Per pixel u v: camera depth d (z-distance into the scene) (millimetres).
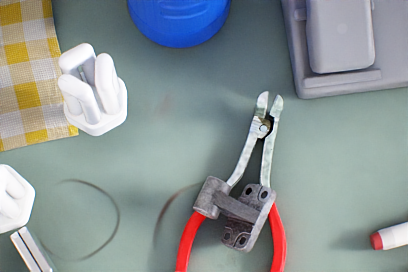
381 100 721
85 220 694
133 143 709
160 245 690
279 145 711
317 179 705
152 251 689
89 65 624
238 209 667
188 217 696
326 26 667
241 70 725
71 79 602
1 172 587
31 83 715
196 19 674
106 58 607
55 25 732
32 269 644
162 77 723
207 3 655
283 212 698
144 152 707
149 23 692
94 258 687
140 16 693
